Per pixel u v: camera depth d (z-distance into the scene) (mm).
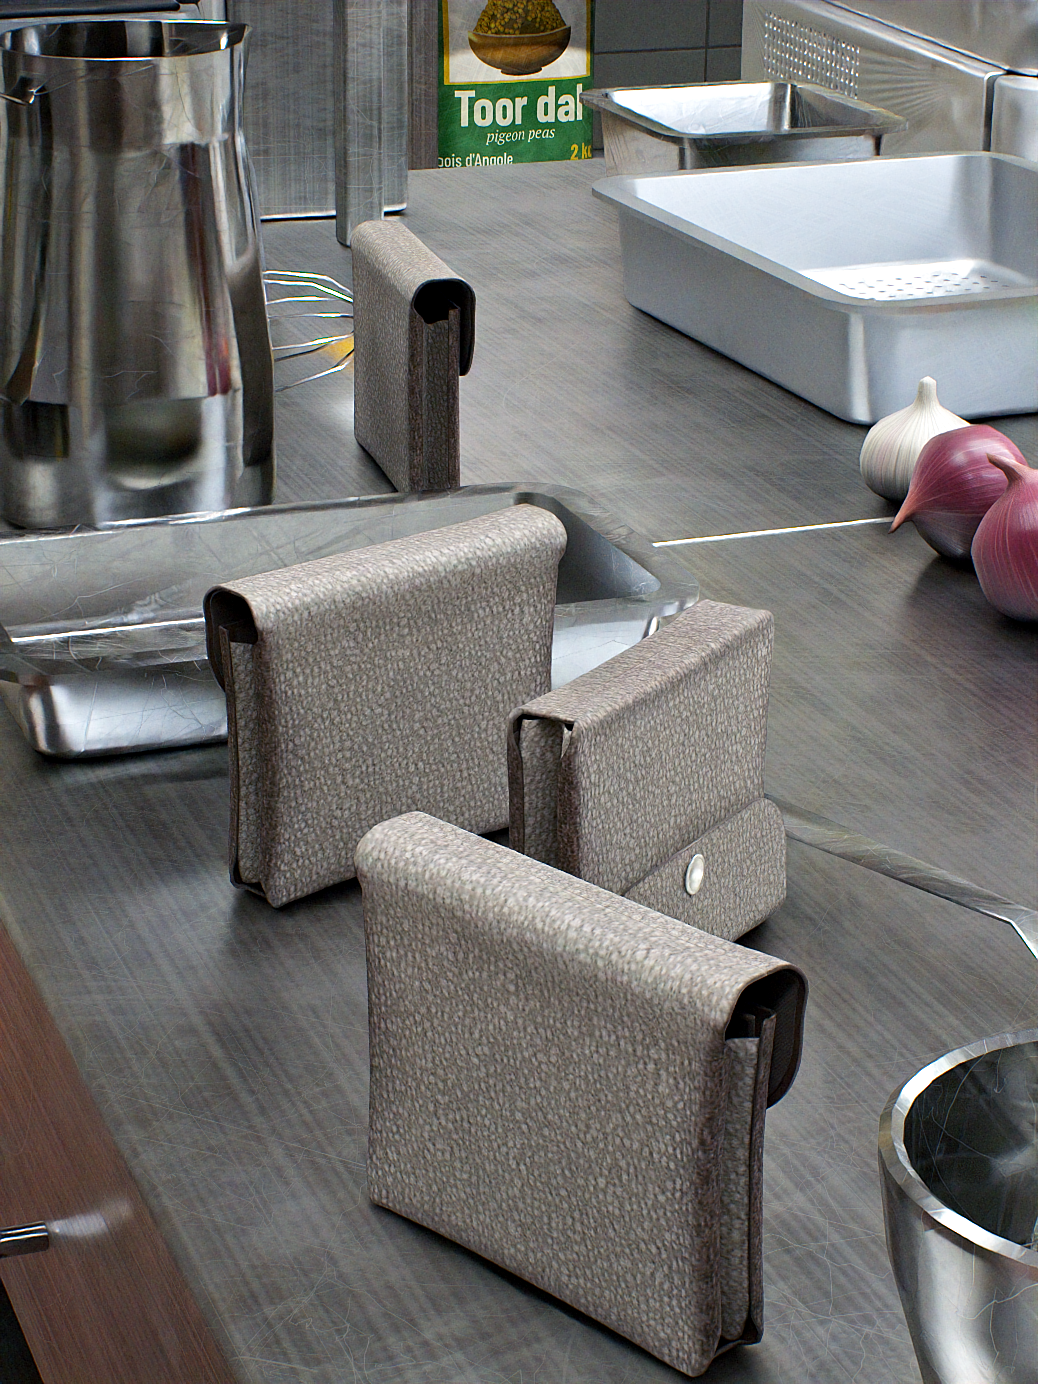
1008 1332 598
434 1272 774
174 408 1298
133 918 966
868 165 1765
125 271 1278
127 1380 904
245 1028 897
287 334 1648
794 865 1008
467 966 751
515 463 1429
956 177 1788
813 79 2917
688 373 1581
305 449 1448
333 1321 752
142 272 1280
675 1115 709
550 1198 749
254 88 1874
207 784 1067
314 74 1884
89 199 1271
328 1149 831
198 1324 764
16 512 1329
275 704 947
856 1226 796
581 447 1455
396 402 1362
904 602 1252
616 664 885
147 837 1025
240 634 957
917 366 1474
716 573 1284
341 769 971
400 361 1348
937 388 1483
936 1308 613
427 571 975
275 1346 742
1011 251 1770
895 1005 914
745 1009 716
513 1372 732
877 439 1362
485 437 1469
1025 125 2528
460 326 1349
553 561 1009
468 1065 759
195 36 1347
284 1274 772
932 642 1208
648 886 879
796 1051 715
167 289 1285
